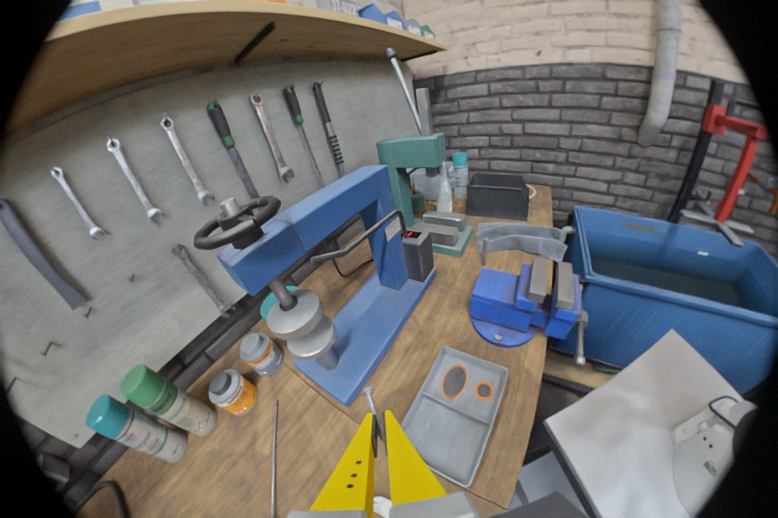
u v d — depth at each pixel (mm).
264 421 368
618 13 424
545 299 379
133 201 308
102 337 280
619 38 476
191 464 296
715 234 503
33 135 141
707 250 548
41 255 174
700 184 535
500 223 756
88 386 250
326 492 58
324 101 591
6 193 123
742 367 305
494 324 429
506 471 245
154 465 285
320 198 320
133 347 332
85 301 253
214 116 373
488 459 265
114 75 200
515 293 388
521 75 772
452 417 326
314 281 704
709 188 513
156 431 278
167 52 233
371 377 417
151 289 359
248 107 449
